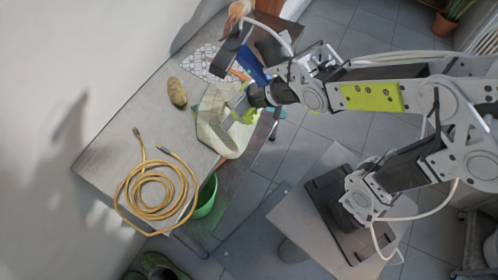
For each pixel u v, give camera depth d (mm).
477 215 1177
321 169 621
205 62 768
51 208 580
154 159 593
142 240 1175
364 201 425
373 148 1509
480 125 206
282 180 1397
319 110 389
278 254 1190
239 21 454
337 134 1554
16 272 530
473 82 198
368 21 2191
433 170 285
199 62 768
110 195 556
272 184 1384
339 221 537
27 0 346
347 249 516
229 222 1277
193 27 830
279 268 1157
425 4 2462
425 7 2426
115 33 553
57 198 589
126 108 679
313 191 581
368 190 404
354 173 440
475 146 220
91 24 483
